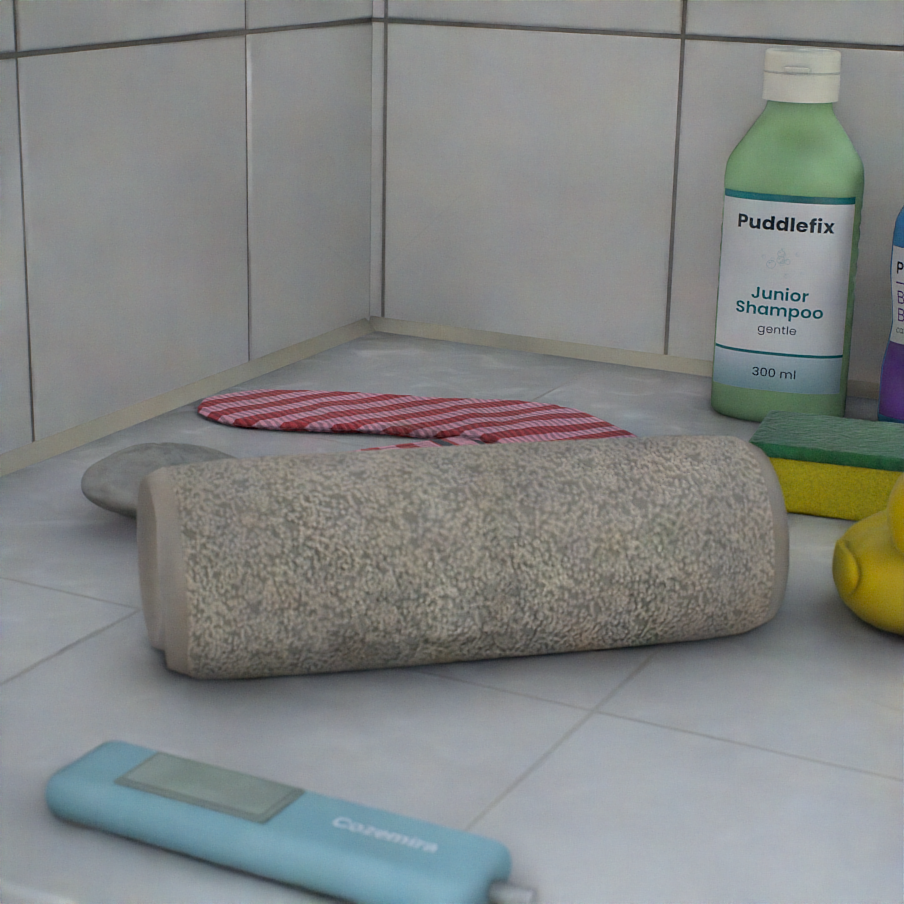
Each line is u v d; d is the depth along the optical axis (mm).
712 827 594
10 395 941
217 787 576
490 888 536
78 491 911
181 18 1022
